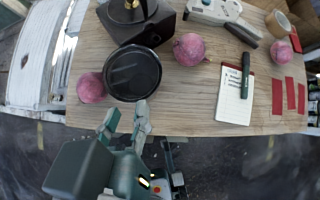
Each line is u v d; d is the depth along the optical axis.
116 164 0.069
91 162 0.053
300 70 0.292
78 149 0.058
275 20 0.249
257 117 0.281
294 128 0.282
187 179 0.995
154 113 0.278
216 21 0.264
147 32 0.201
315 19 0.291
